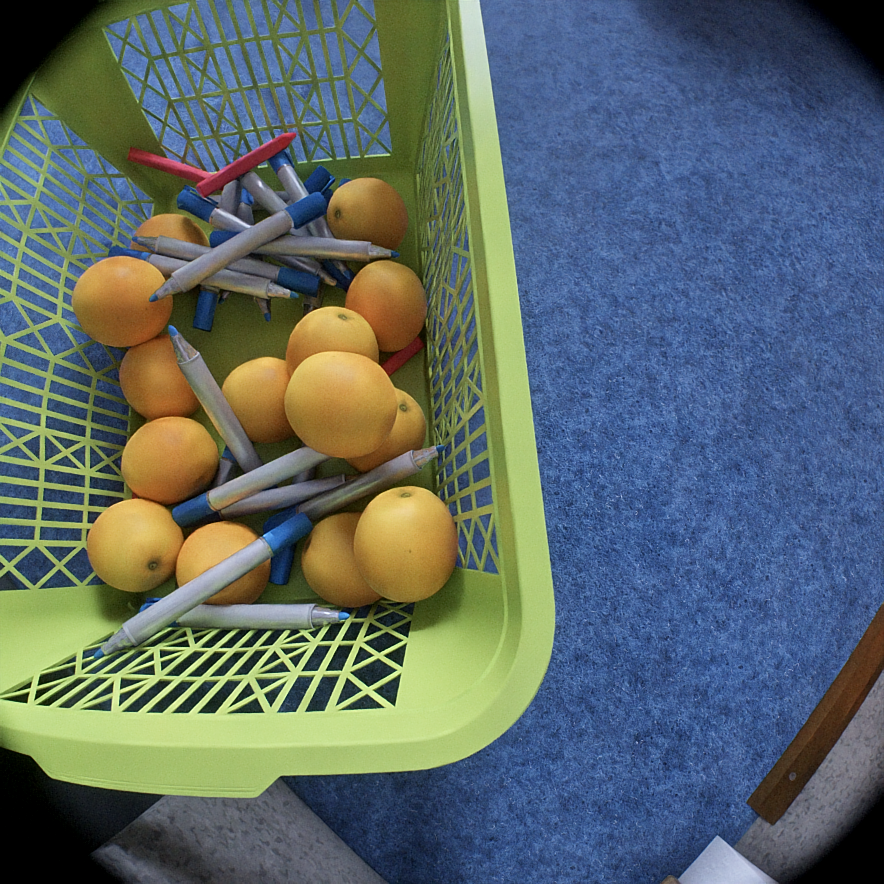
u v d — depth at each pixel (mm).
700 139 465
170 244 349
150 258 345
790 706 351
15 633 250
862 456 395
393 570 266
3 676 216
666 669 358
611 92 475
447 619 290
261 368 338
